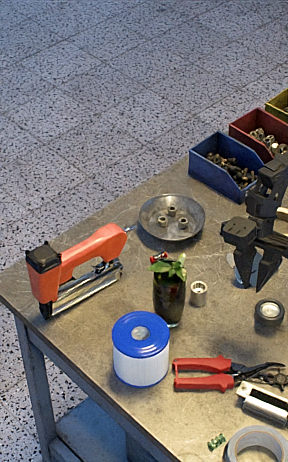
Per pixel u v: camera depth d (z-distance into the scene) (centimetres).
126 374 150.3
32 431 241.2
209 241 179.7
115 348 148.0
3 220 307.1
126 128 347.0
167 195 185.3
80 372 156.9
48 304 159.8
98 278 166.8
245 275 146.1
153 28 406.5
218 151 200.0
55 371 256.9
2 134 345.3
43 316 163.8
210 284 170.6
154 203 184.7
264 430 140.0
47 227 304.0
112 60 385.6
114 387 152.3
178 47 393.2
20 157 334.0
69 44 396.6
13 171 327.6
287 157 139.7
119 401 150.1
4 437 239.8
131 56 387.9
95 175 325.1
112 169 327.6
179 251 177.6
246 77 373.9
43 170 327.8
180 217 183.7
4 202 314.4
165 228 181.2
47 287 155.0
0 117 354.1
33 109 358.0
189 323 163.2
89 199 314.9
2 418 244.5
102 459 210.5
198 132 344.4
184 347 158.9
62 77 375.8
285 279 171.3
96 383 153.1
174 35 401.4
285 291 168.9
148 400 150.2
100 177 324.2
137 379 150.3
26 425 242.7
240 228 134.5
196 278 171.9
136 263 175.2
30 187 320.4
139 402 149.9
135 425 149.2
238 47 392.8
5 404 248.2
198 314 164.8
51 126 348.8
